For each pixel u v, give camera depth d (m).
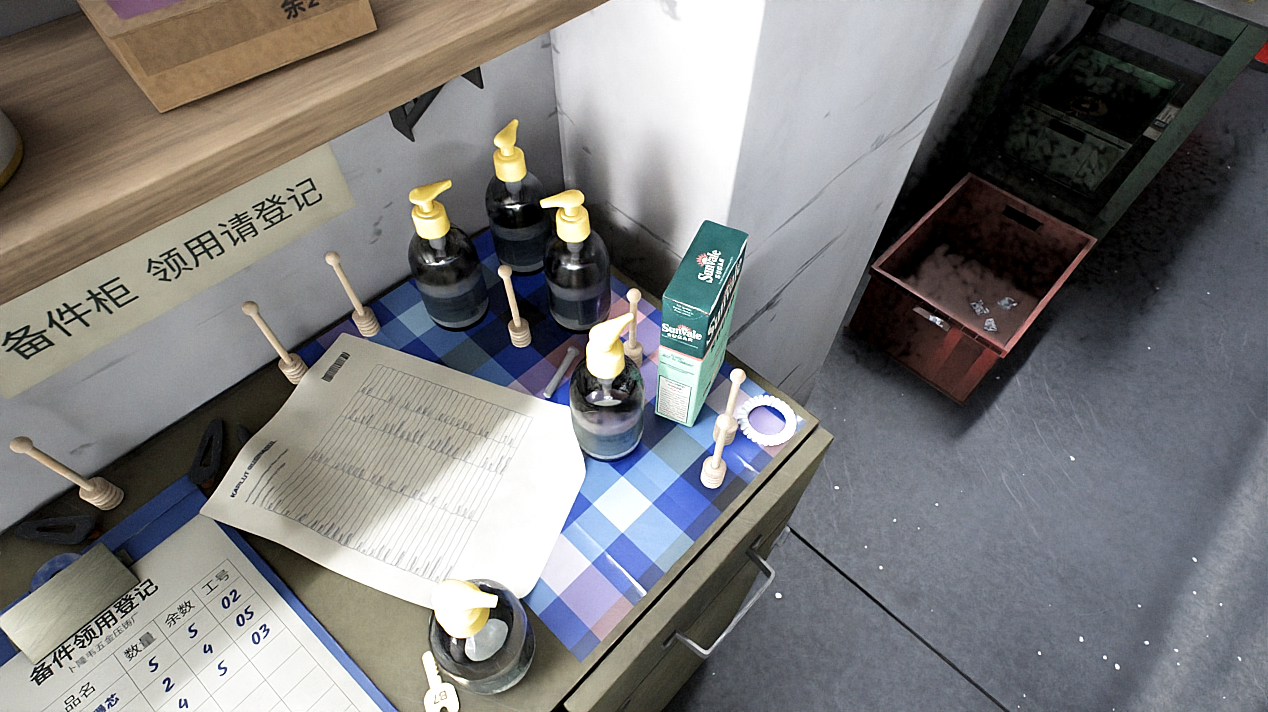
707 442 0.618
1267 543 1.573
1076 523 1.589
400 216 0.672
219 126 0.338
